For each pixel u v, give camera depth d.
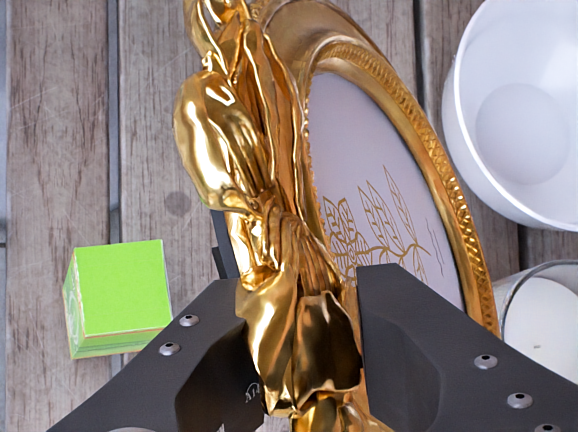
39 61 0.516
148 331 0.415
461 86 0.554
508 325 0.505
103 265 0.402
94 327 0.399
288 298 0.193
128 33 0.529
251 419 0.201
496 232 0.570
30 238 0.504
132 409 0.167
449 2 0.579
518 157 0.572
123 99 0.525
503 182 0.565
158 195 0.523
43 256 0.505
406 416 0.191
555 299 0.512
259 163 0.214
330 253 0.227
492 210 0.571
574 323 0.514
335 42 0.287
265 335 0.189
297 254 0.203
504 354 0.168
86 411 0.168
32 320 0.500
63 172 0.512
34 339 0.499
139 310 0.404
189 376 0.175
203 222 0.527
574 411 0.150
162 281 0.407
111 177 1.219
